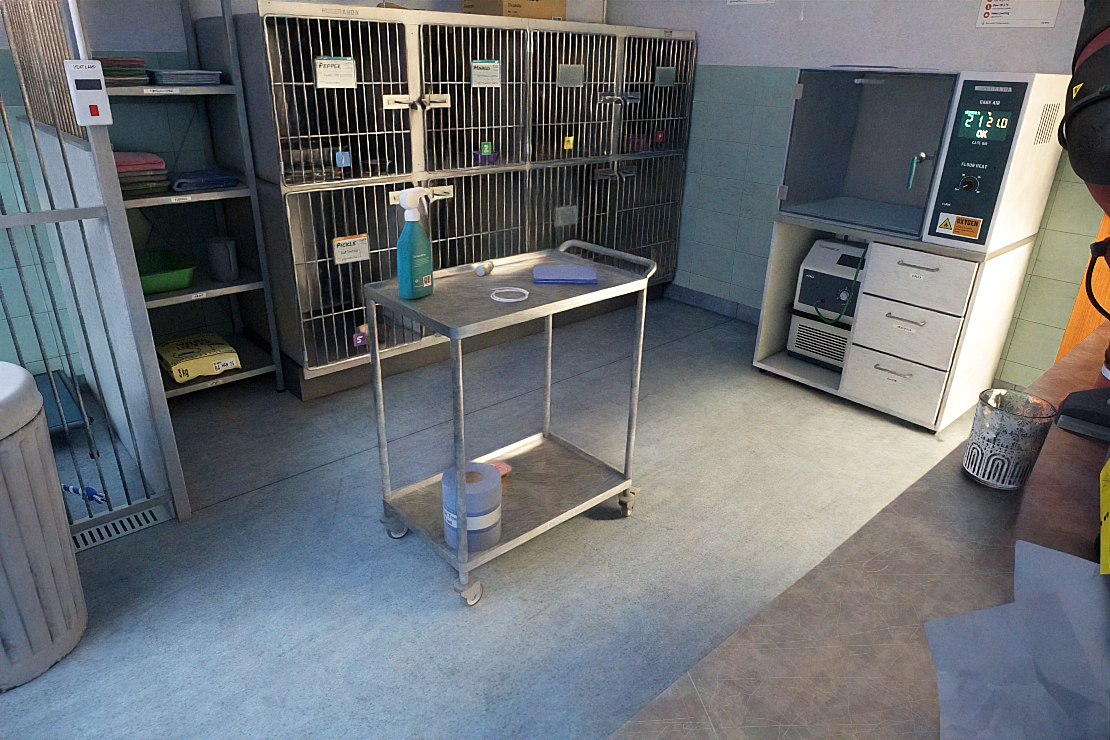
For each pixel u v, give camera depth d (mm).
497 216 3664
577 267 2104
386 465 2090
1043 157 2677
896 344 2914
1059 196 2881
